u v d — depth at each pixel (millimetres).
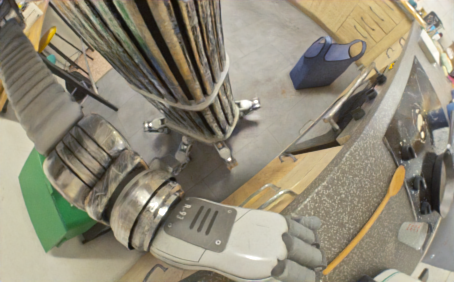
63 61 1127
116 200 80
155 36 222
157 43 239
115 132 108
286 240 84
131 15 151
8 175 263
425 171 244
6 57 50
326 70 1025
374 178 242
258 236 84
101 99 948
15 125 390
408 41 366
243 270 69
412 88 293
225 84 557
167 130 1105
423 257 186
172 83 337
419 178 223
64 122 92
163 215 86
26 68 72
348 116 468
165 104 518
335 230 223
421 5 469
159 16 169
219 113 618
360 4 837
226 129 803
